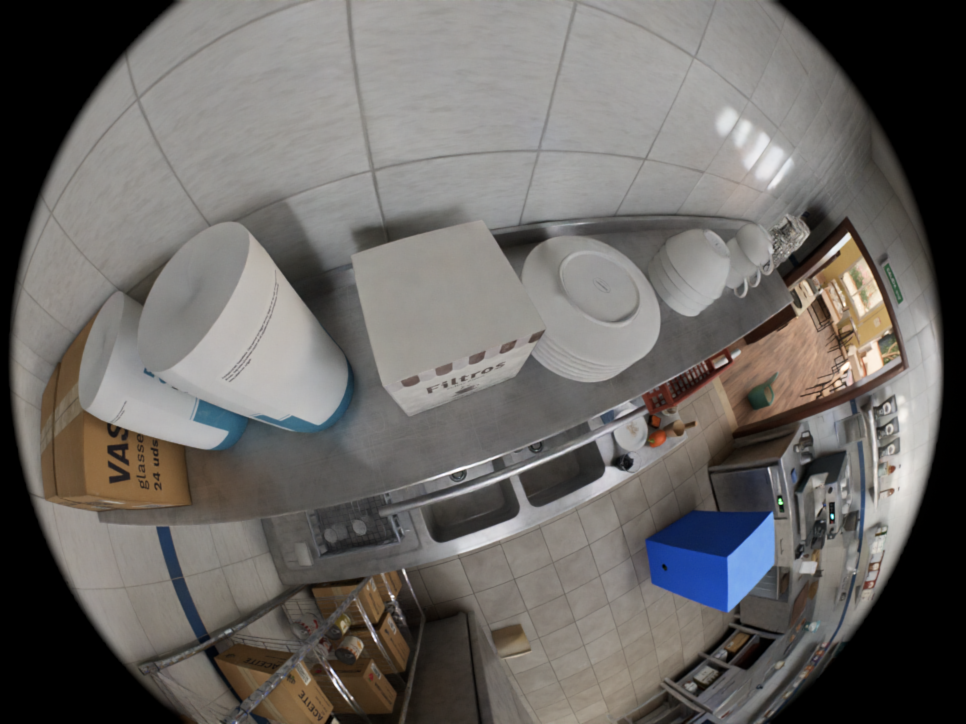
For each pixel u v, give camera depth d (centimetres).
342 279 36.6
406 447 31.0
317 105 15.9
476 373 26.7
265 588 68.6
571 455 137.6
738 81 15.1
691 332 40.6
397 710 50.3
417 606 148.1
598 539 174.4
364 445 30.6
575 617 148.6
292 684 26.2
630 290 32.3
